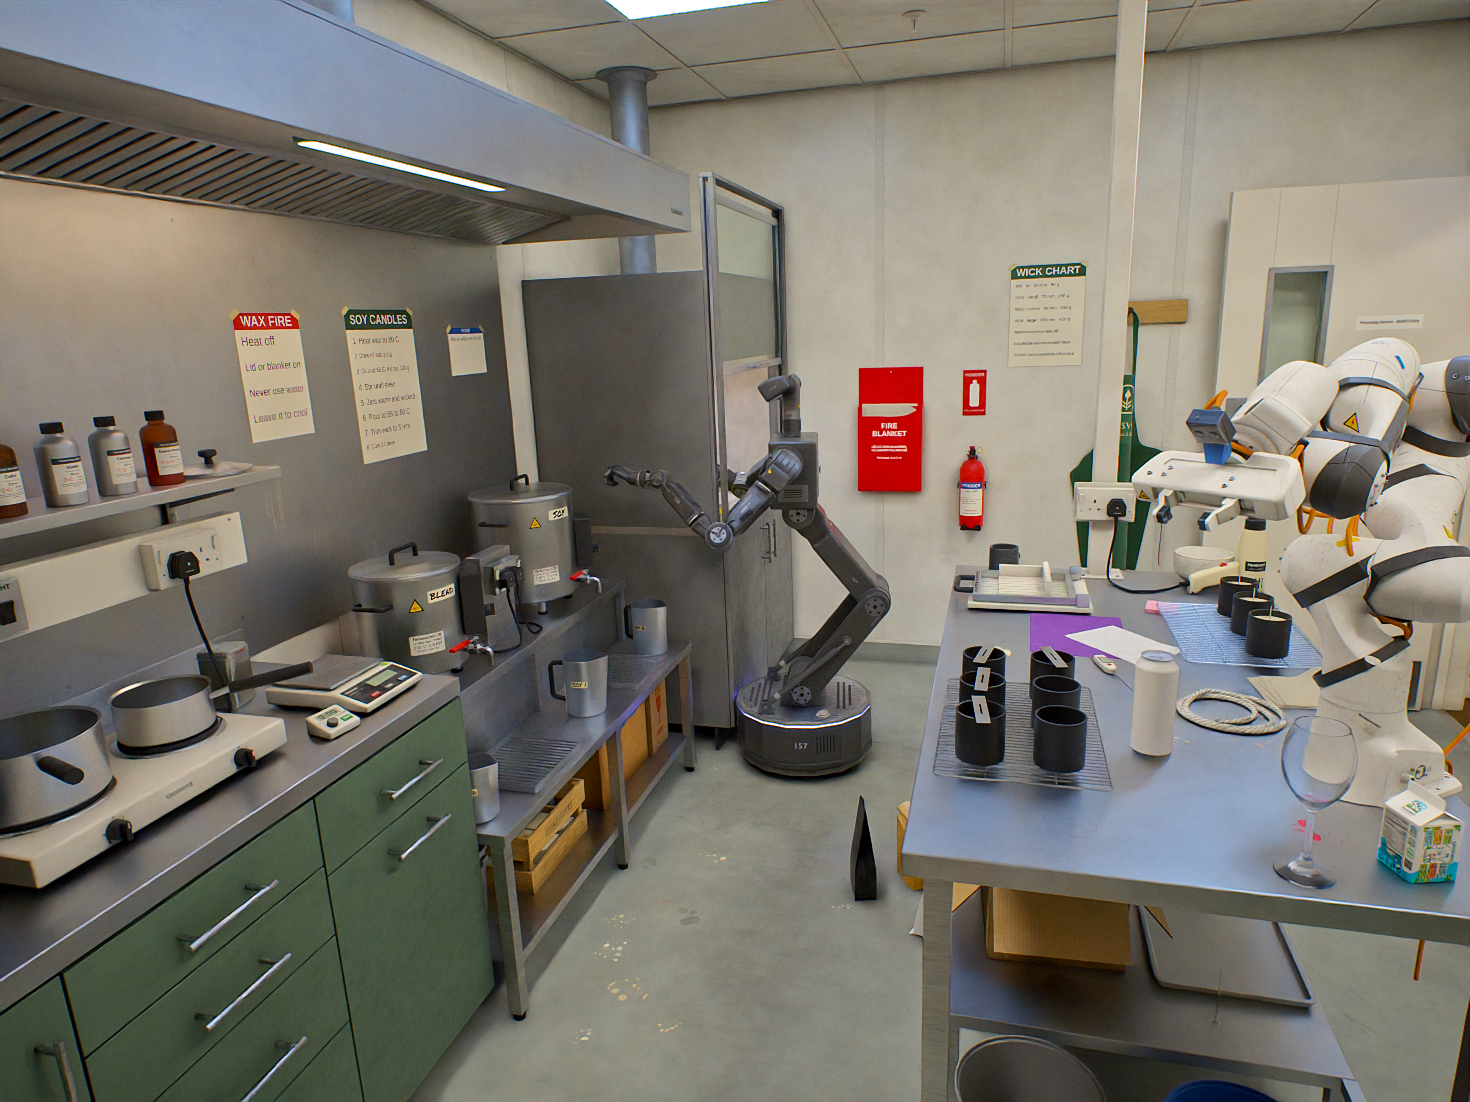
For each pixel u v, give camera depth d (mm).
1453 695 3725
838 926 2546
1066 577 2459
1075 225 3812
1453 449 1388
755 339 3838
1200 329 3781
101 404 1815
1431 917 1121
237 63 1221
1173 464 1212
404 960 1866
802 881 2758
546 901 2459
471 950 2109
